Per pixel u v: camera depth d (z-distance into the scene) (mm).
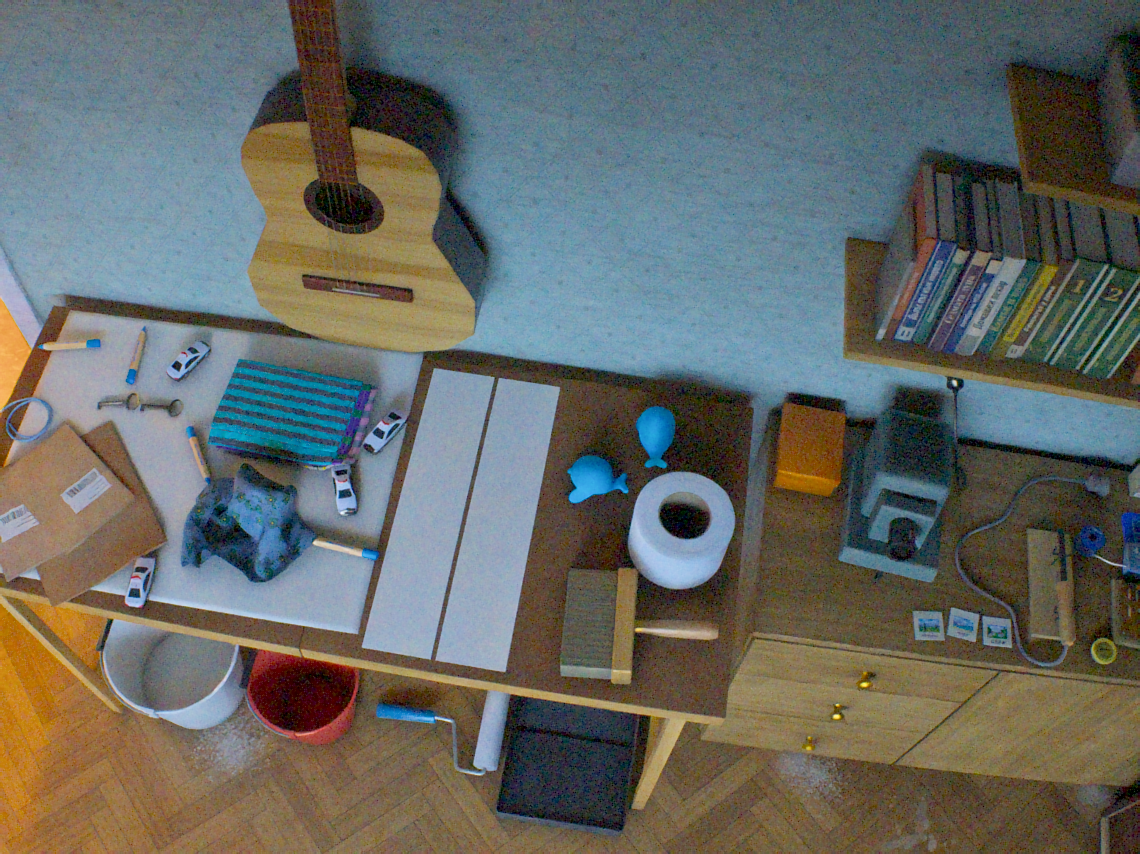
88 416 1837
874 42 1272
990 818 2336
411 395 1890
